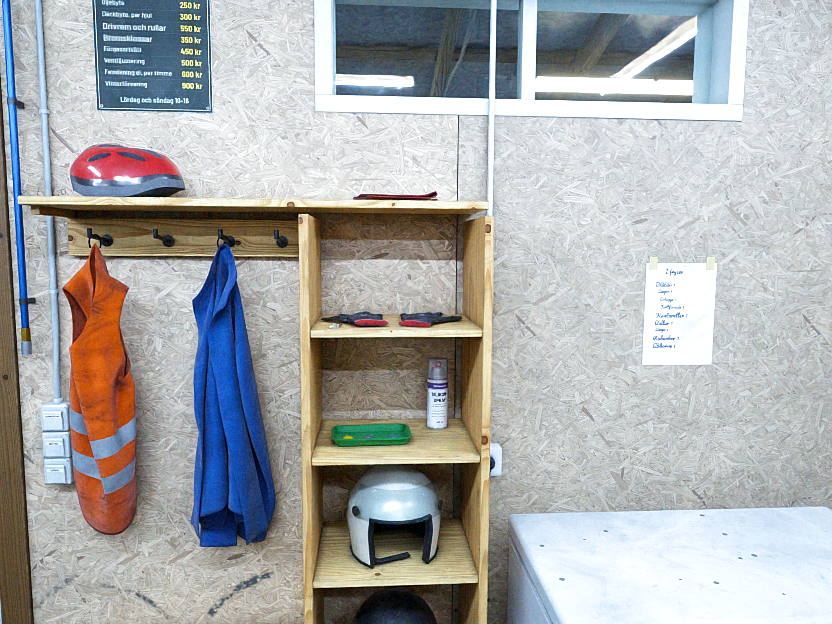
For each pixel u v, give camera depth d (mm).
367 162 1721
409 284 1764
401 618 1601
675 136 1775
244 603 1827
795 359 1871
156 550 1792
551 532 1639
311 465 1458
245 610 1829
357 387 1784
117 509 1627
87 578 1786
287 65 1679
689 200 1797
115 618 1804
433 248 1759
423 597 1865
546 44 2602
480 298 1483
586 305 1807
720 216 1808
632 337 1827
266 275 1733
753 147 1794
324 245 1736
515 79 2565
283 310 1747
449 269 1768
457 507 1843
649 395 1850
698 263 1816
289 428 1783
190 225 1681
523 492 1853
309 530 1467
